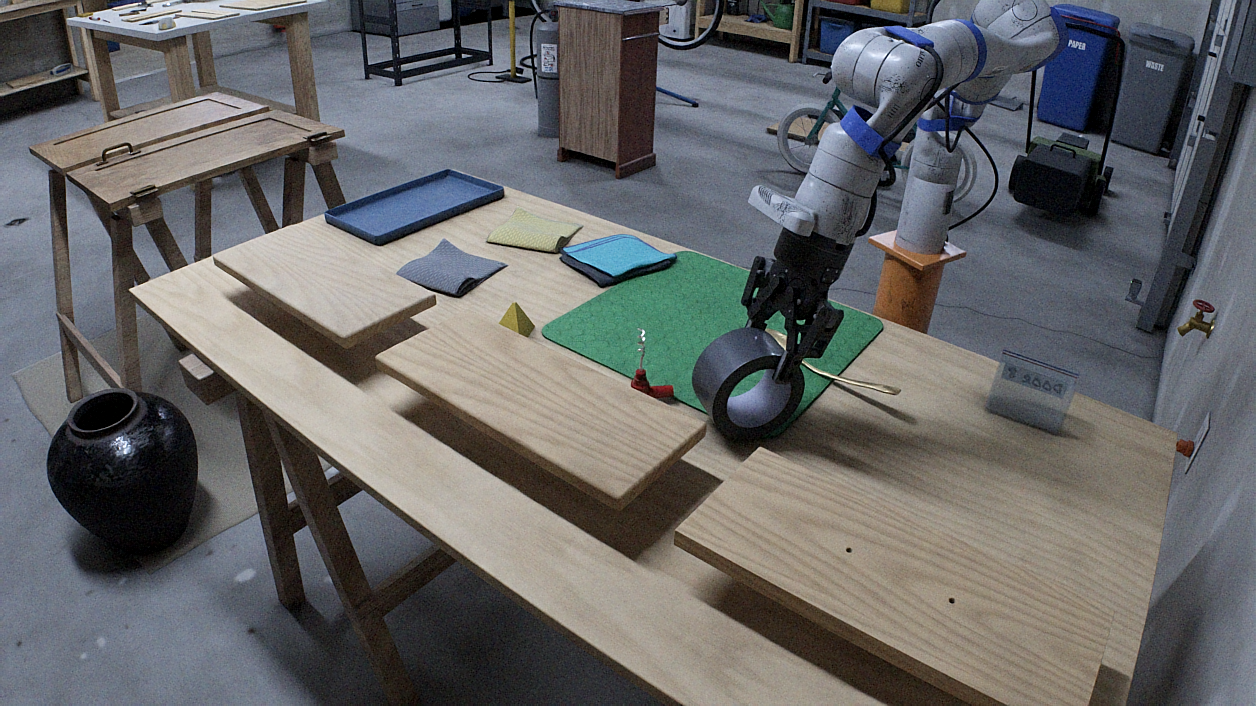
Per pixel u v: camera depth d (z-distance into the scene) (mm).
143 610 1441
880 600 590
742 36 7106
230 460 1862
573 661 1437
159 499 1464
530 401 798
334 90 5089
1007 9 838
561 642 1474
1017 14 834
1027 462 847
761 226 3262
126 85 5463
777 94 5329
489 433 771
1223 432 1149
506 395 805
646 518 757
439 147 4017
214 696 1295
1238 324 1330
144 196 1466
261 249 1083
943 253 1411
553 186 3563
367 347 997
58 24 4984
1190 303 2217
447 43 6566
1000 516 770
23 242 2946
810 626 650
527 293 1138
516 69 5358
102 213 1915
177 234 3020
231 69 5779
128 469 1404
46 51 4988
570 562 704
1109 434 895
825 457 847
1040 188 3415
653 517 759
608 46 3381
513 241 1267
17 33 4753
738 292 1161
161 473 1456
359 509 1752
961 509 779
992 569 618
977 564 623
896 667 612
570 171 3746
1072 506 783
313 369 948
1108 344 2554
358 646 1430
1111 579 691
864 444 868
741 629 646
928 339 1074
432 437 848
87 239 2972
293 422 856
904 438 880
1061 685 515
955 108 1250
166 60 3102
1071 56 4938
